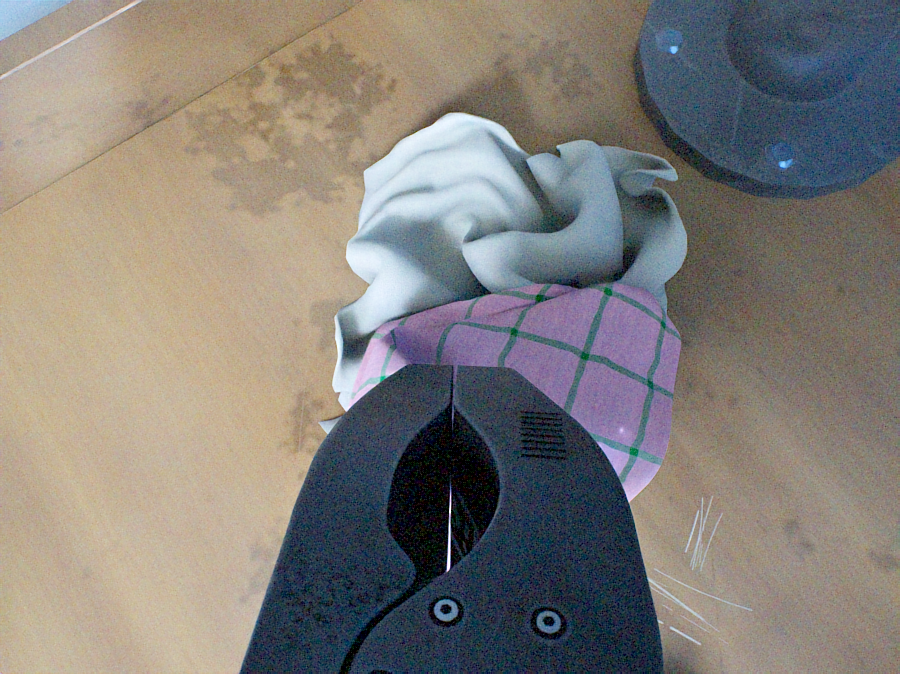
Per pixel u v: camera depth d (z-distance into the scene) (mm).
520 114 327
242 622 270
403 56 338
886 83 307
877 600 267
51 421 293
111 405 295
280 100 333
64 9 277
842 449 282
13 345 303
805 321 297
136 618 271
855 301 299
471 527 169
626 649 106
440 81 333
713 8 319
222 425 291
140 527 281
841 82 292
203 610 272
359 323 278
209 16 303
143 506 283
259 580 274
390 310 272
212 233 315
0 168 303
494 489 146
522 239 269
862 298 299
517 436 151
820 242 306
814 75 286
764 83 300
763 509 277
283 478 285
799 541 273
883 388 288
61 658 268
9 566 278
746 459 282
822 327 296
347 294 305
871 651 262
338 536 124
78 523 282
